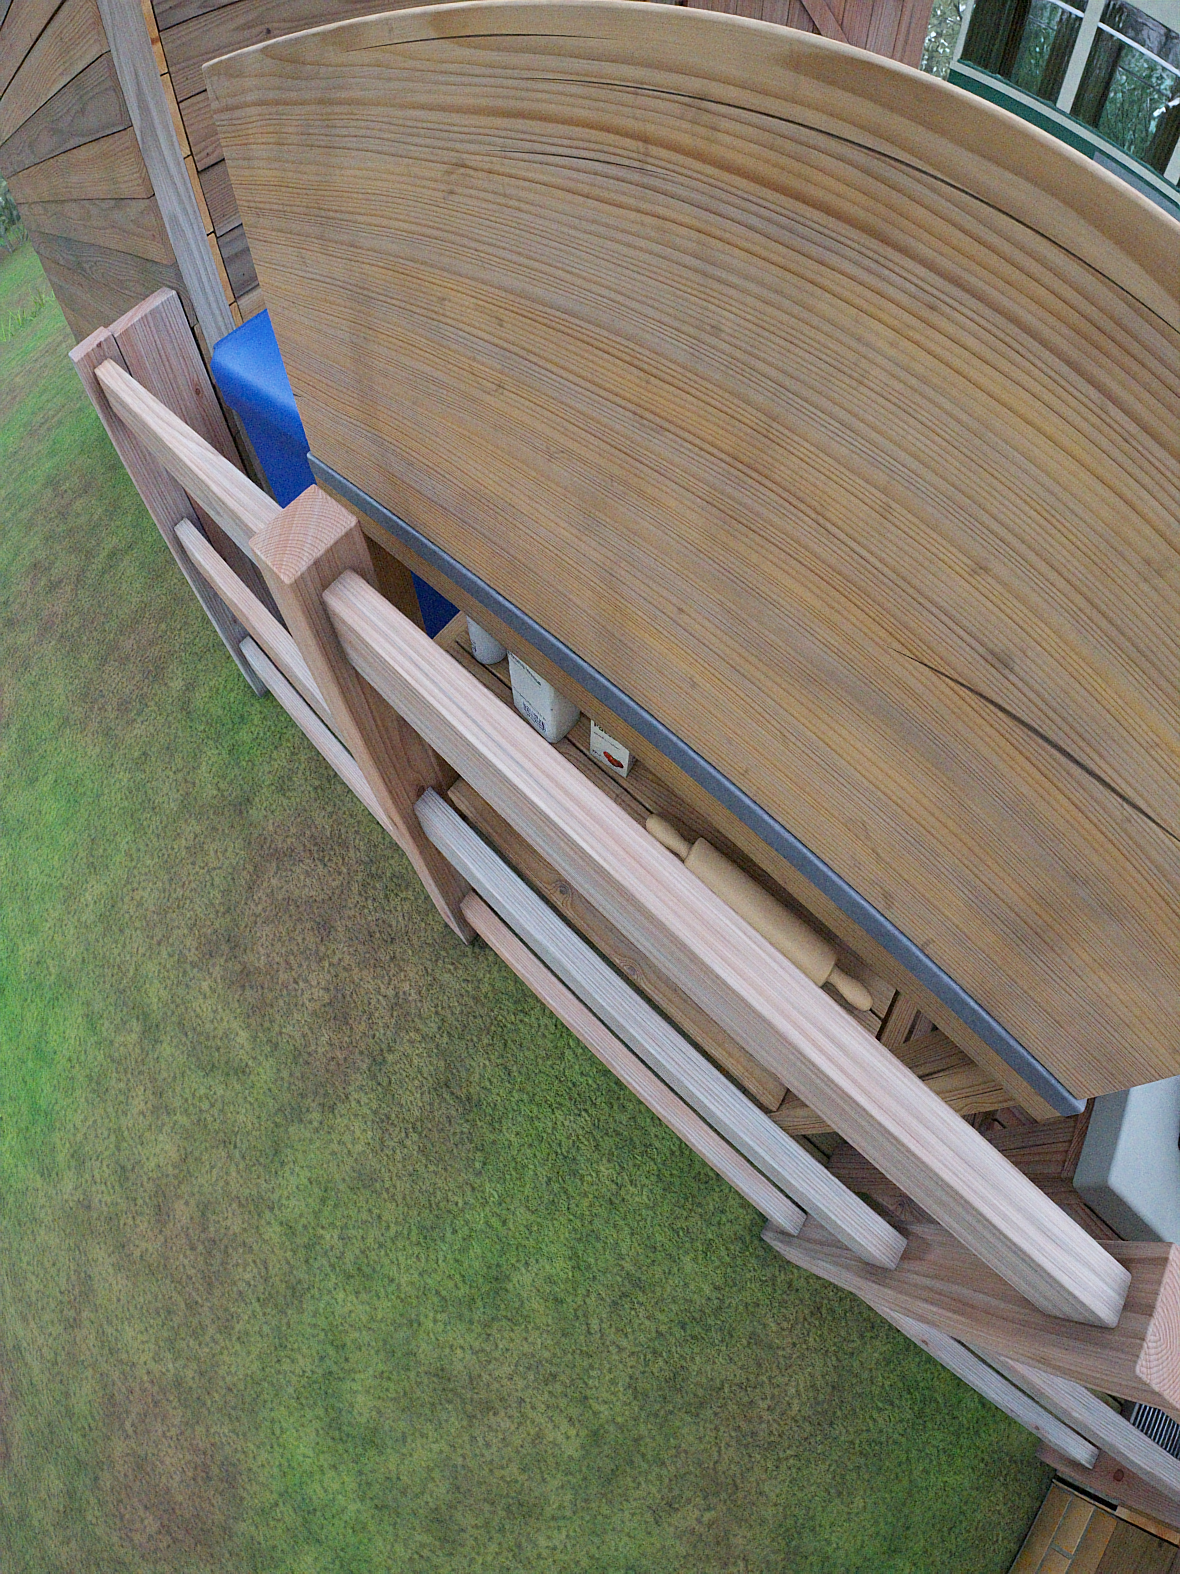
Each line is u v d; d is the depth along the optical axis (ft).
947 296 0.555
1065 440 0.549
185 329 3.003
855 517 0.866
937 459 0.704
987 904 1.135
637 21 0.539
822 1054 1.181
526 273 0.979
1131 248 0.360
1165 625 0.560
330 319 1.497
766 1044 1.325
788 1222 3.112
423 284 1.169
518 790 1.457
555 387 1.138
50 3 1.391
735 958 1.268
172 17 1.711
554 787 1.431
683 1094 2.491
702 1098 2.290
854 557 0.914
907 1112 1.122
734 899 2.688
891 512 0.812
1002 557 0.713
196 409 3.397
